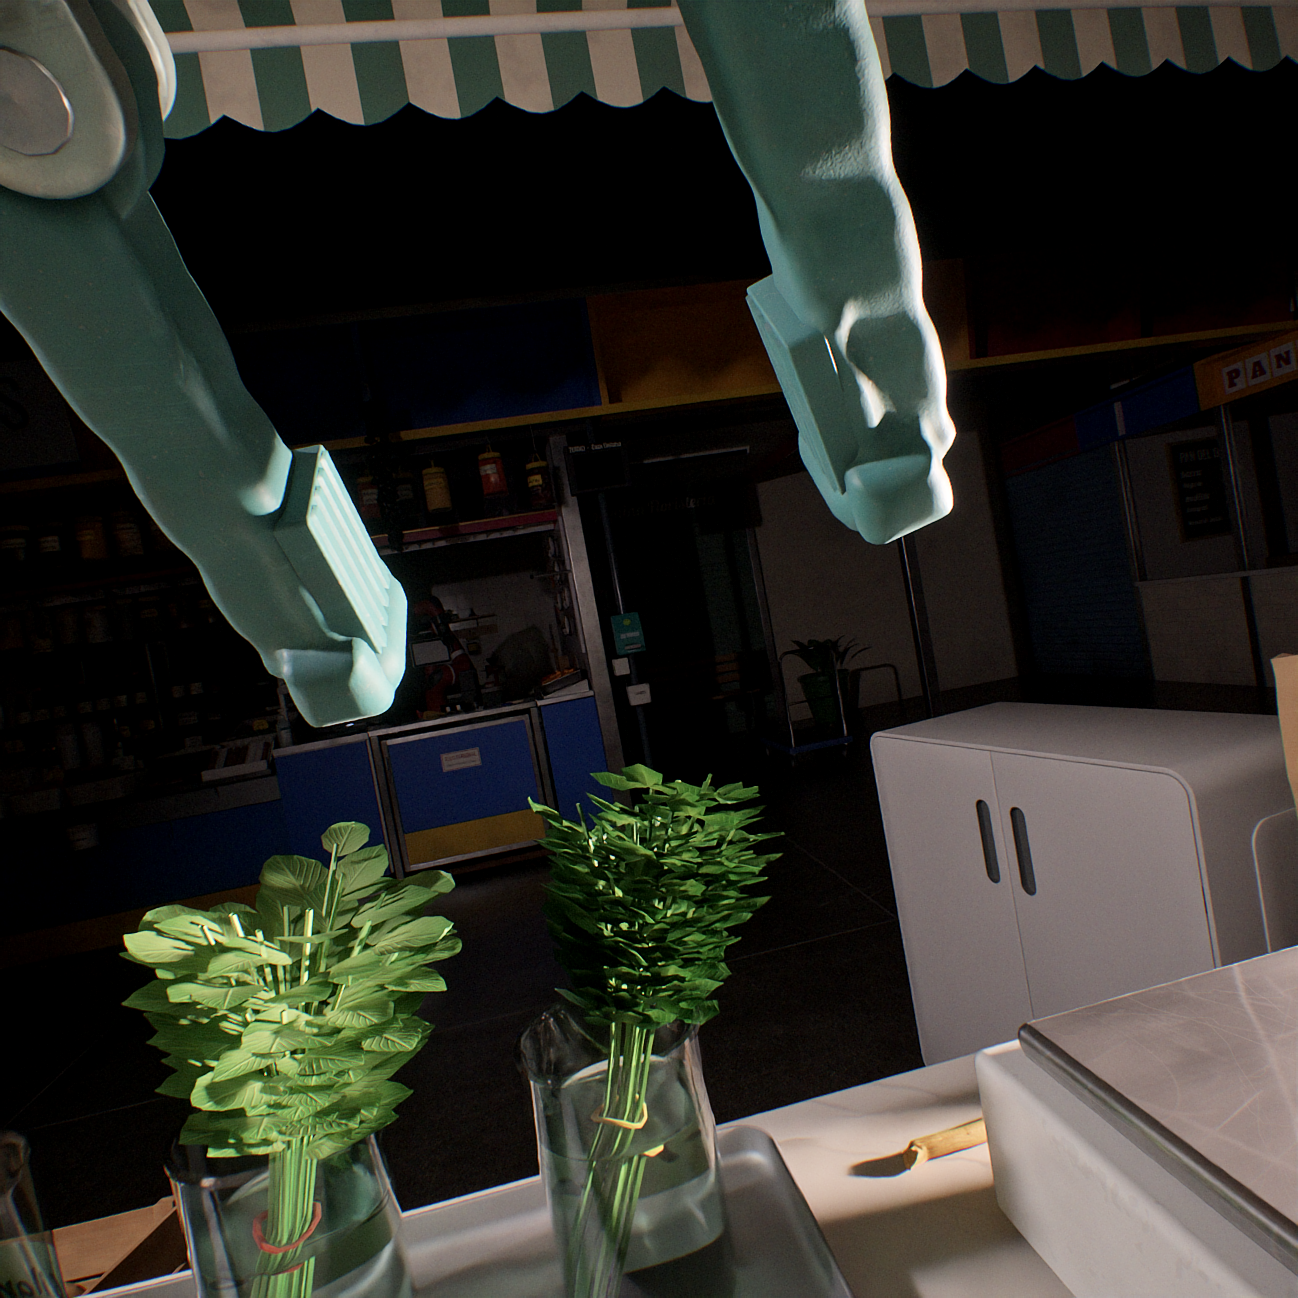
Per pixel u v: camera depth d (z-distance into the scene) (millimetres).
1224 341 5131
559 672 4695
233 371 113
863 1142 443
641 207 12735
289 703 5435
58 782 4189
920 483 123
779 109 90
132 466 107
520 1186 424
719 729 7858
